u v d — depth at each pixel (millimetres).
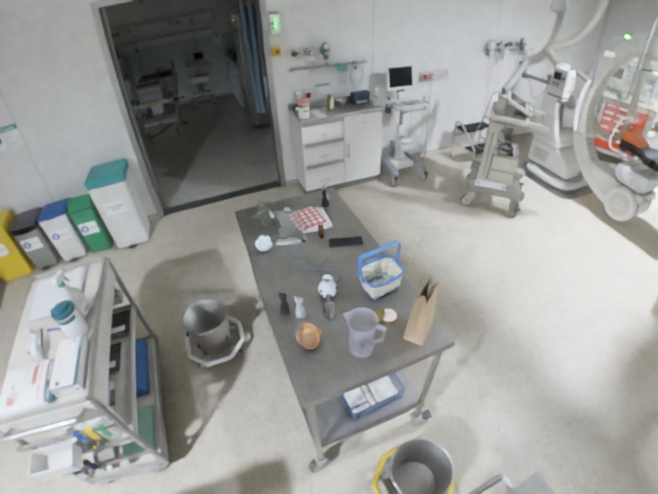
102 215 2947
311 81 3425
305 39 3140
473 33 3751
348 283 1604
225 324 2168
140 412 1806
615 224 3376
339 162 3653
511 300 2639
